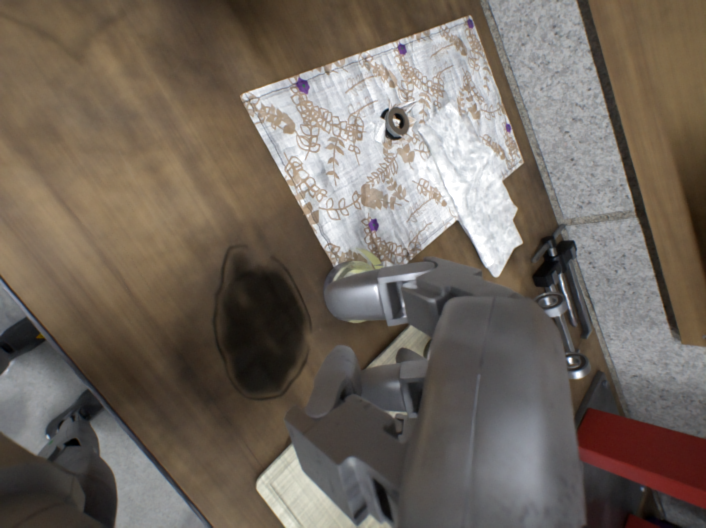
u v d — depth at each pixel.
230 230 0.288
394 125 0.373
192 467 0.264
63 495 0.104
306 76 0.333
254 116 0.303
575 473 0.078
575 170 0.534
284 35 0.324
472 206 0.441
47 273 0.223
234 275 0.287
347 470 0.110
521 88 0.526
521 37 0.492
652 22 0.382
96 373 0.235
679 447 0.477
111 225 0.243
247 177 0.298
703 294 0.484
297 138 0.324
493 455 0.078
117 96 0.249
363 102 0.369
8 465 0.092
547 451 0.076
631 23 0.394
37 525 0.082
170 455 0.256
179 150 0.270
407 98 0.405
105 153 0.244
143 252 0.253
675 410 0.625
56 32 0.232
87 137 0.238
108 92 0.246
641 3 0.381
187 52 0.277
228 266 0.286
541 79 0.502
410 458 0.088
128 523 0.981
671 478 0.451
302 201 0.324
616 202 0.518
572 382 0.589
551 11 0.454
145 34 0.261
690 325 0.516
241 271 0.290
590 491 0.580
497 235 0.469
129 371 0.245
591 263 0.591
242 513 0.282
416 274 0.161
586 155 0.513
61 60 0.233
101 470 0.538
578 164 0.527
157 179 0.261
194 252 0.272
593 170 0.517
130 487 0.987
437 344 0.108
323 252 0.336
